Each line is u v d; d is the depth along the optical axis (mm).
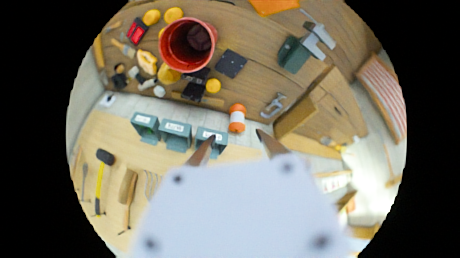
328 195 663
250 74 423
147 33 200
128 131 367
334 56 751
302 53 257
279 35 257
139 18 119
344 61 735
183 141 469
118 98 404
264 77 430
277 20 613
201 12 188
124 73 325
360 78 686
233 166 52
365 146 727
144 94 491
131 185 259
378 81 398
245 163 53
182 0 127
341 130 714
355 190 703
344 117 564
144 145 382
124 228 139
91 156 190
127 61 273
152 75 392
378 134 532
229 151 537
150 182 326
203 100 540
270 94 511
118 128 341
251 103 576
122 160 299
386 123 400
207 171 51
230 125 528
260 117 673
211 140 142
